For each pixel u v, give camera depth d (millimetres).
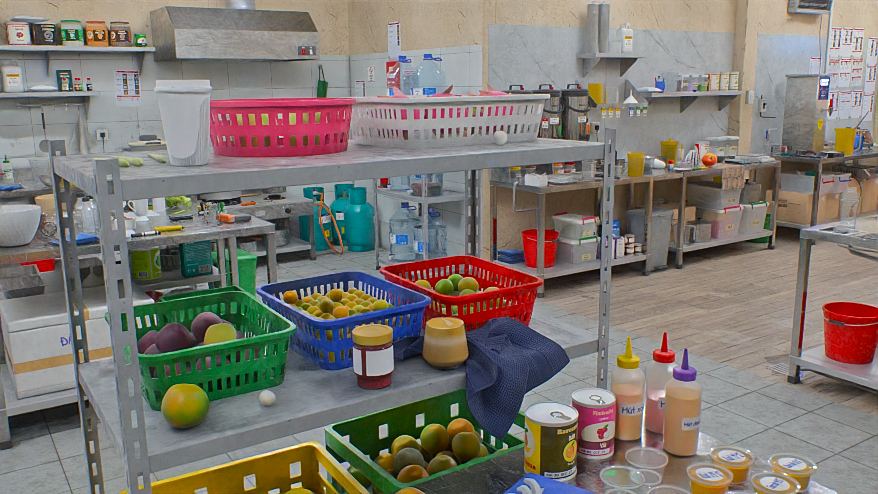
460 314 1633
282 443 3358
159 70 6505
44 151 6073
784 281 5923
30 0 5911
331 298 1682
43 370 3446
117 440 1224
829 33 7969
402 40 6585
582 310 5246
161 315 1598
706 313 5140
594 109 6373
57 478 3083
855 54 8321
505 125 1639
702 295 5571
